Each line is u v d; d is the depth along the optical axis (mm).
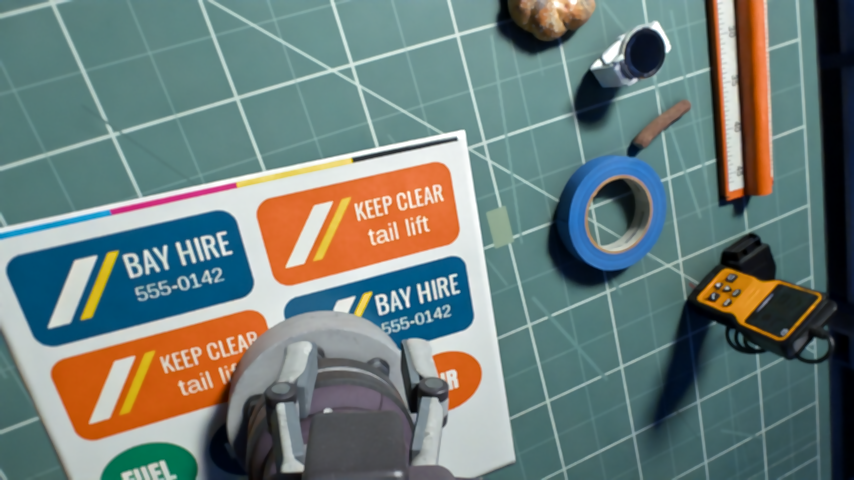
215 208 448
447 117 489
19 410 439
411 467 145
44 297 425
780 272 662
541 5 461
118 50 401
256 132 444
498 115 503
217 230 453
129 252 436
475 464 590
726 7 537
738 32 546
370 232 493
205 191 443
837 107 1805
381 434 124
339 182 473
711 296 597
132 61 405
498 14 481
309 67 444
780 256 656
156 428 477
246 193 453
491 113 501
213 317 469
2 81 384
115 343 450
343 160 470
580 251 538
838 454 2274
